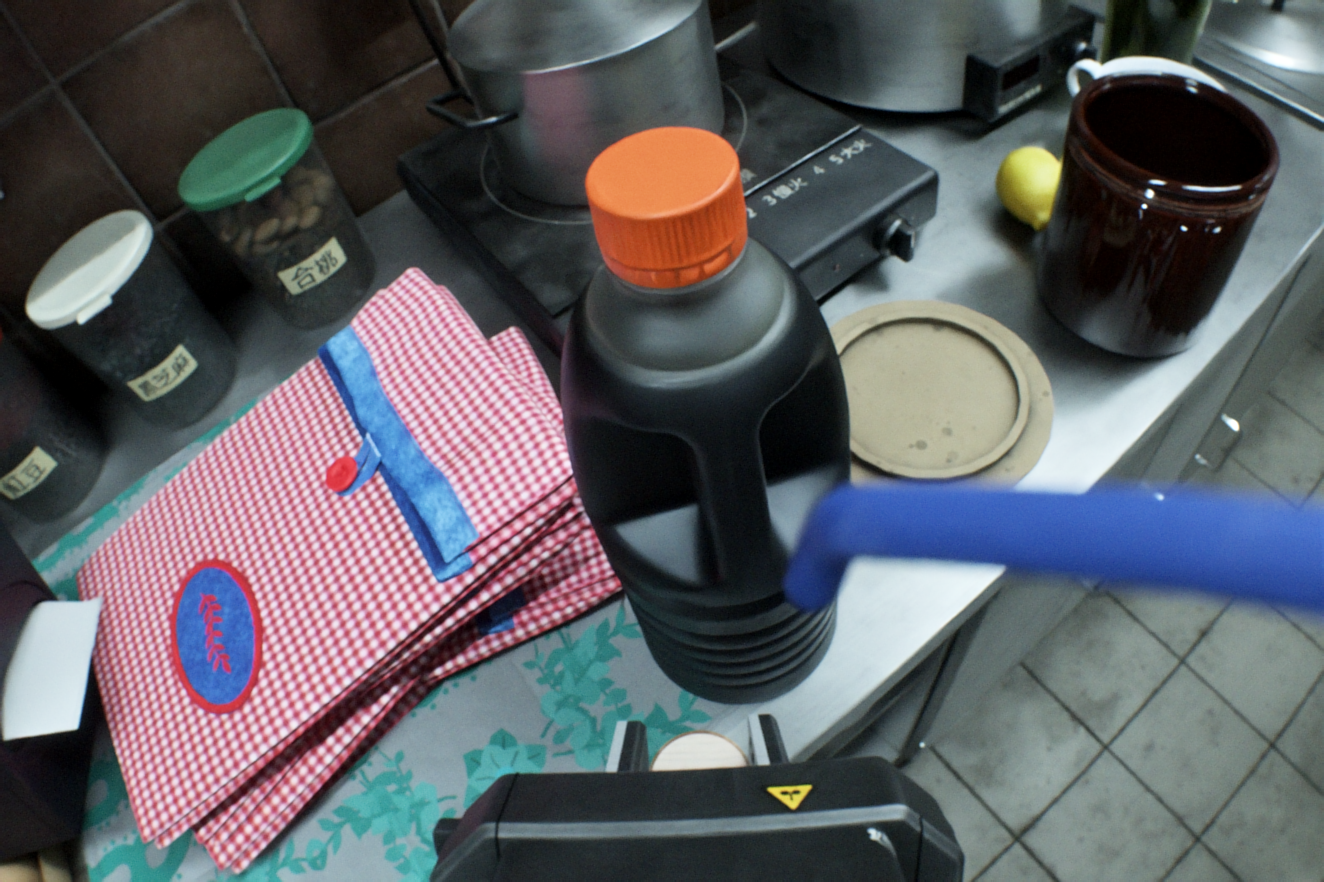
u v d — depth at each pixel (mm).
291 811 387
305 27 591
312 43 603
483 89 511
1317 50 628
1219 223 379
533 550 395
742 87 625
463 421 422
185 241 641
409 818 399
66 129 520
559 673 434
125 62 519
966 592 417
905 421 445
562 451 393
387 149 709
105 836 416
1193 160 458
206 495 468
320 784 393
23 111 490
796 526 291
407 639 381
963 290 538
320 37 604
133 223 532
